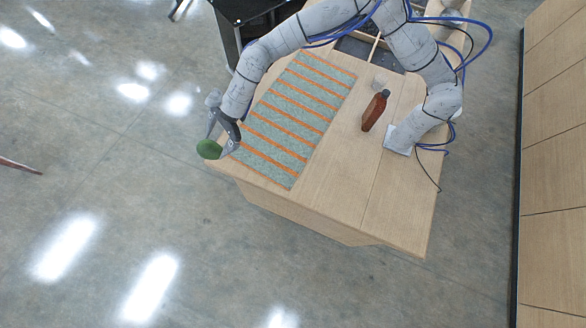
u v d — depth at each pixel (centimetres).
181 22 236.8
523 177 183.1
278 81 104.7
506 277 167.2
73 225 157.6
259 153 90.6
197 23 238.1
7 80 195.7
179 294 147.4
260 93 102.0
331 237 154.1
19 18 222.0
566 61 188.5
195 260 155.4
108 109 192.9
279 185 86.4
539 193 165.4
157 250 155.9
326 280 157.1
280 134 94.5
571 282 127.7
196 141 188.2
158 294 146.5
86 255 151.5
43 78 199.2
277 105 99.8
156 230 160.5
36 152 174.5
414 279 161.8
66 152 176.3
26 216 157.4
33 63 204.1
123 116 191.5
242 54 54.9
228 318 144.6
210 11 246.2
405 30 55.2
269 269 156.9
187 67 215.8
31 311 138.2
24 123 182.4
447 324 152.9
